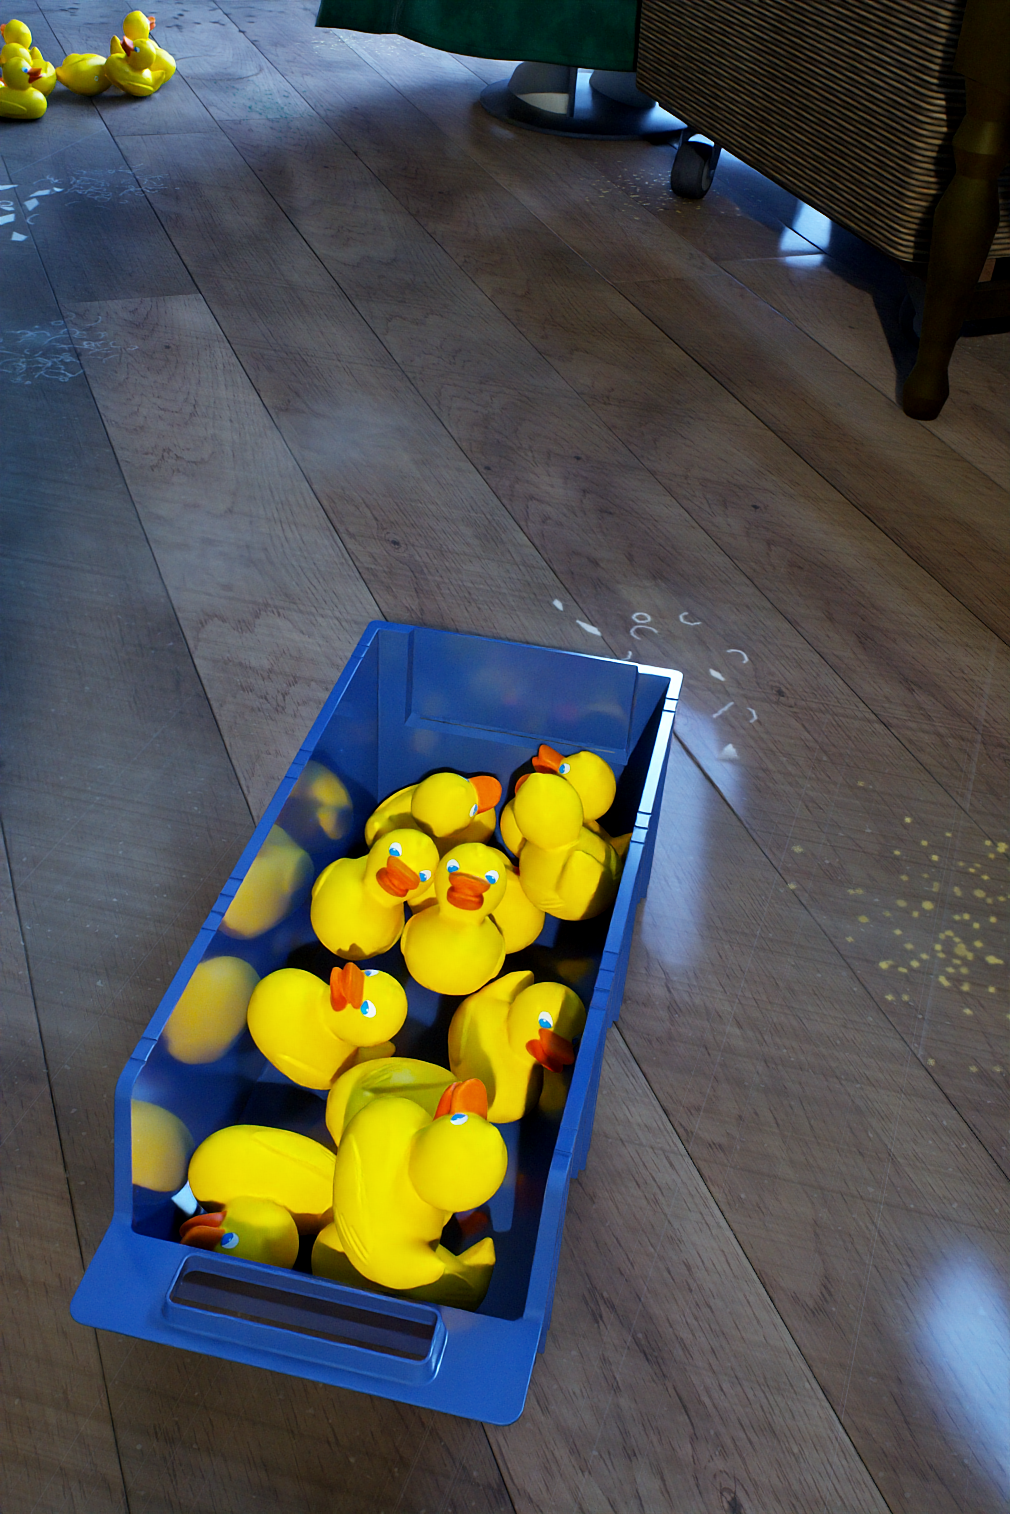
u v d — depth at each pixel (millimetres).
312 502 1555
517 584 1452
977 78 1566
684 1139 948
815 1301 864
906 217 1773
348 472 1610
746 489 1628
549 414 1745
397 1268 740
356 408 1731
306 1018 906
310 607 1401
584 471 1640
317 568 1455
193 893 1097
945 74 1674
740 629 1411
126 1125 756
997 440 1753
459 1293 799
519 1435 793
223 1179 834
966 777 1254
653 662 1361
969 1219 913
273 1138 845
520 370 1836
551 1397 810
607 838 1089
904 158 1751
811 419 1771
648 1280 869
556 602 1428
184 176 2328
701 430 1734
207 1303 839
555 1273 808
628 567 1488
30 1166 907
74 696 1275
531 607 1421
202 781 1197
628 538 1532
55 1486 759
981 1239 902
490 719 1110
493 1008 950
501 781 1126
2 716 1248
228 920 854
